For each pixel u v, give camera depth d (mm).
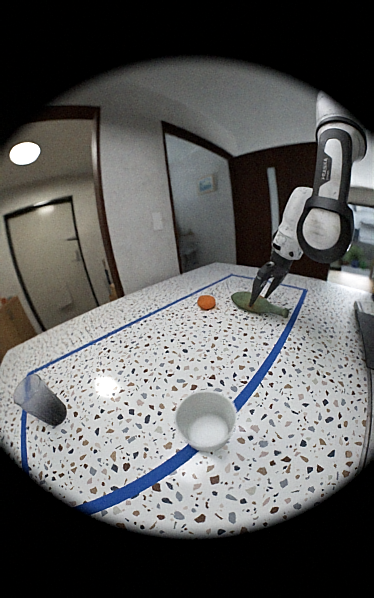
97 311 643
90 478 83
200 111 708
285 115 575
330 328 337
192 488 93
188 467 125
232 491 82
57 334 472
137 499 70
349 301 435
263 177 1142
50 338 445
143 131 554
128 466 120
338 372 206
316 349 287
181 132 749
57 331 494
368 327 241
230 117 782
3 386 177
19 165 478
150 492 84
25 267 1253
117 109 366
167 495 82
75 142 698
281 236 292
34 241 1272
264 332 393
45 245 1419
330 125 71
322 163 115
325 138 87
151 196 786
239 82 311
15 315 974
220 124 917
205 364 324
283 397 209
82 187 1459
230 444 154
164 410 224
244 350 345
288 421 163
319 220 152
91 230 1803
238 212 1586
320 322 374
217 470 117
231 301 591
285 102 404
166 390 267
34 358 327
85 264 1876
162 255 973
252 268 997
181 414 157
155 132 607
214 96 501
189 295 691
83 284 2021
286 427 155
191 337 420
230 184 1474
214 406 183
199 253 2366
